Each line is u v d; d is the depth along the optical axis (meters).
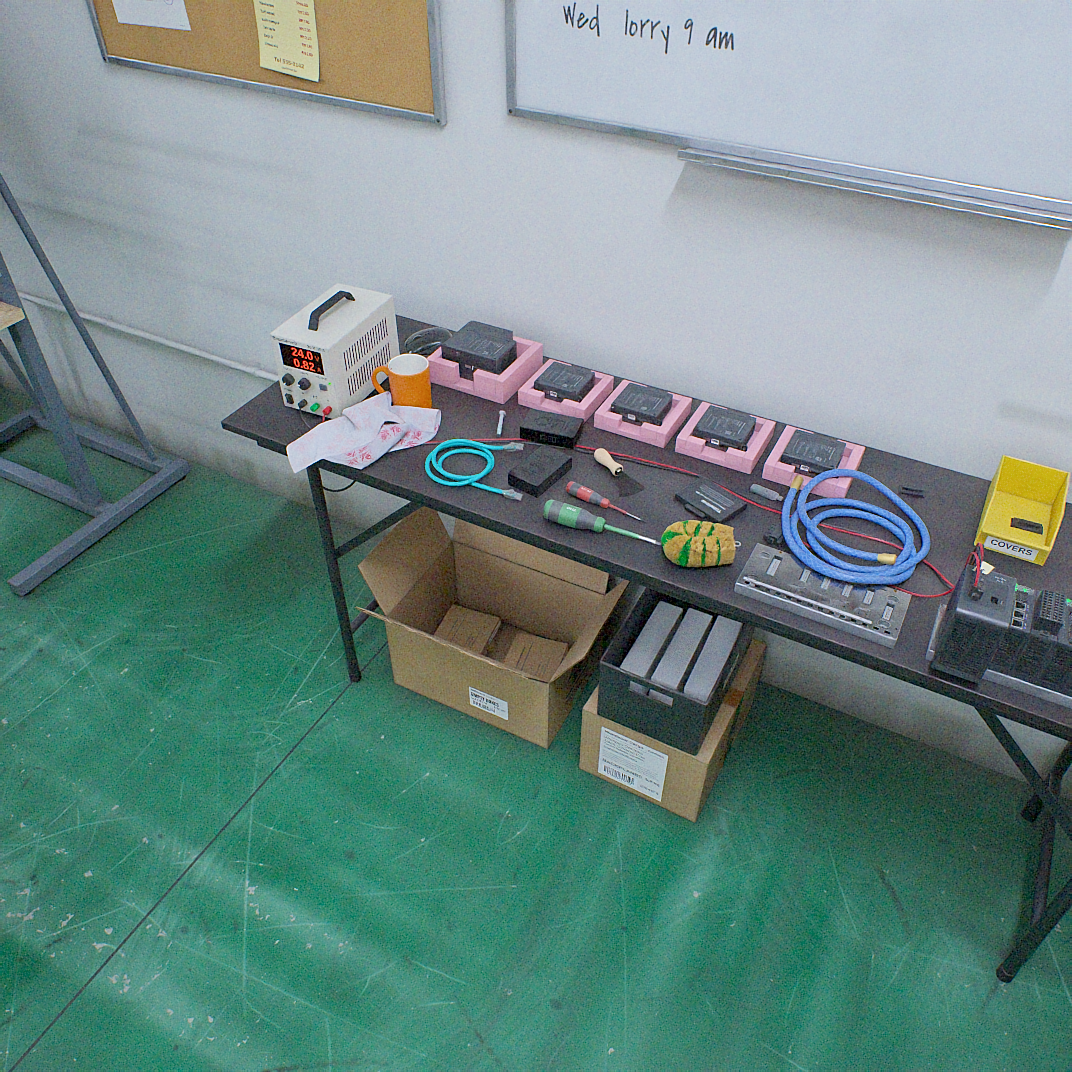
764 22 1.359
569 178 1.676
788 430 1.668
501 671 1.975
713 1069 1.585
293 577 2.495
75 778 2.019
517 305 1.906
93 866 1.864
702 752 1.813
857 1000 1.671
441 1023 1.640
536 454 1.621
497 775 2.027
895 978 1.701
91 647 2.305
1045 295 1.408
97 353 2.492
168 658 2.279
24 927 1.770
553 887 1.832
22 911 1.793
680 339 1.766
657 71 1.476
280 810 1.961
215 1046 1.611
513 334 1.957
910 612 1.371
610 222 1.689
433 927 1.771
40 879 1.843
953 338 1.514
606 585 2.108
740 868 1.864
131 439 2.974
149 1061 1.593
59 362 2.914
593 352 1.884
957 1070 1.585
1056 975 1.705
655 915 1.790
